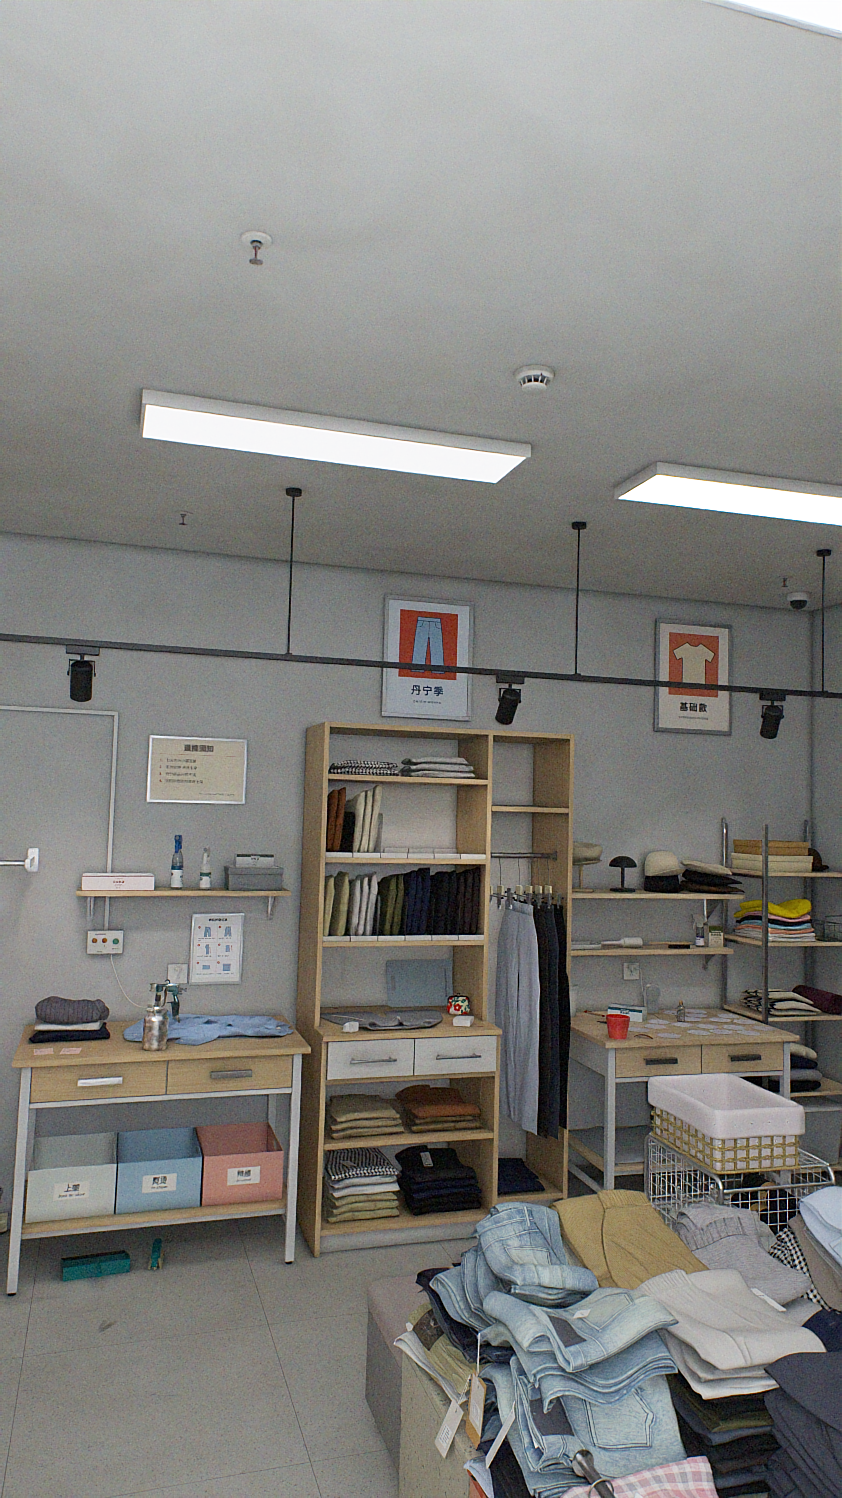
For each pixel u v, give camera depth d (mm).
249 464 3650
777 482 3645
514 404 3055
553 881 5063
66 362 2865
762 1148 3137
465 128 1851
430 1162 4705
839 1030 5568
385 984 5075
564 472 3642
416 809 5168
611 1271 2590
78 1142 4499
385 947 5085
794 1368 2137
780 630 5856
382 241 2214
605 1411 2158
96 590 4781
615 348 2681
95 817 4728
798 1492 2019
